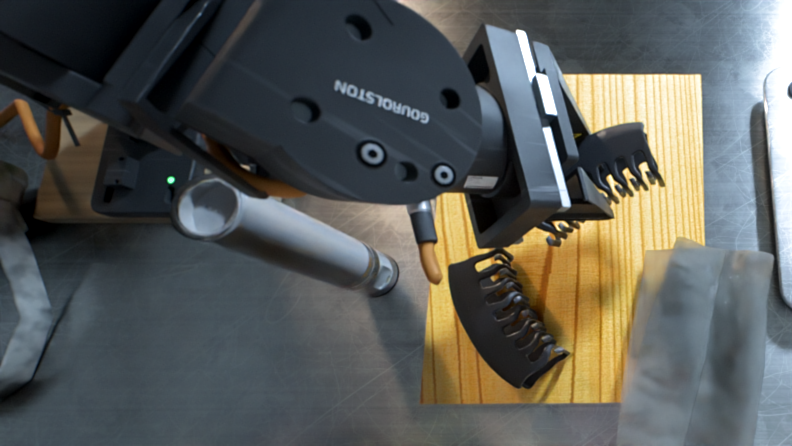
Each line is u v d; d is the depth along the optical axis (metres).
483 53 0.253
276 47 0.122
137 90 0.127
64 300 0.385
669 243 0.396
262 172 0.179
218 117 0.119
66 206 0.385
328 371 0.377
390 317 0.385
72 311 0.384
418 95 0.147
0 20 0.127
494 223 0.264
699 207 0.402
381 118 0.141
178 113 0.138
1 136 0.410
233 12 0.154
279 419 0.370
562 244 0.395
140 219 0.387
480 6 0.437
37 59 0.137
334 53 0.131
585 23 0.435
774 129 0.398
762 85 0.425
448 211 0.399
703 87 0.425
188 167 0.381
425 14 0.435
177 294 0.387
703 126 0.418
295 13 0.123
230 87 0.118
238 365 0.377
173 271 0.390
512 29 0.433
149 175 0.380
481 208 0.285
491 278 0.389
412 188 0.151
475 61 0.257
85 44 0.143
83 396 0.372
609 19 0.436
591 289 0.388
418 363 0.379
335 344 0.381
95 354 0.378
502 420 0.371
